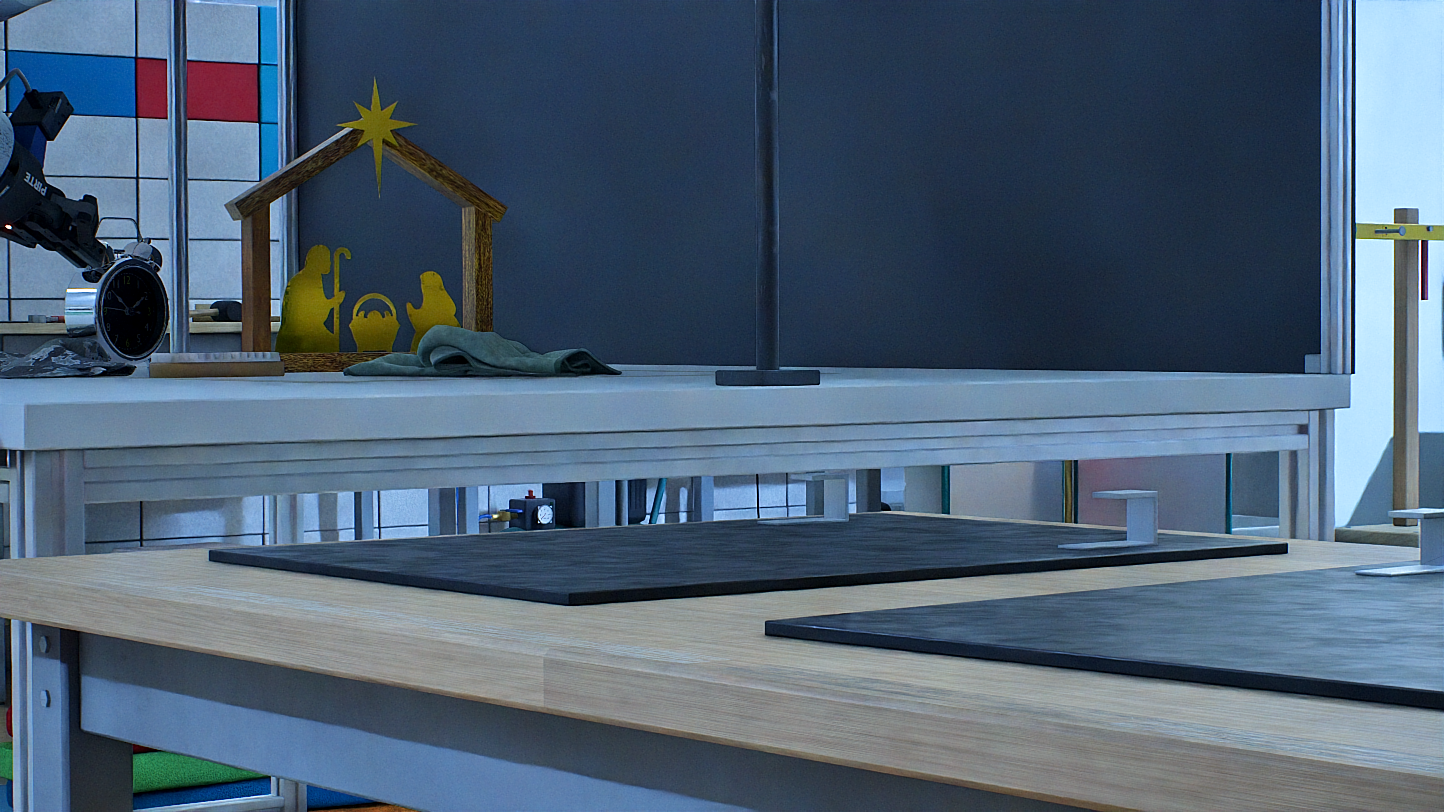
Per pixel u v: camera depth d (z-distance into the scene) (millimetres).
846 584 1411
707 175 3497
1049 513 3786
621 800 1172
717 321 3489
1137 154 2961
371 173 4073
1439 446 6377
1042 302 3069
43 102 2636
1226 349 2875
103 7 7800
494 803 1243
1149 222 2950
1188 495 3747
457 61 3902
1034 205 3075
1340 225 2742
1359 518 6227
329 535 8241
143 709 1492
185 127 4082
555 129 3734
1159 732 904
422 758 1287
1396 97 6269
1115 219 2986
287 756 1379
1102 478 3788
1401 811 819
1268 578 1371
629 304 3622
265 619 1314
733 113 3457
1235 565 1519
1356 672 1004
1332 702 973
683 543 1605
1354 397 6210
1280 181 2818
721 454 2331
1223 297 2877
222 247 8027
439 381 2612
